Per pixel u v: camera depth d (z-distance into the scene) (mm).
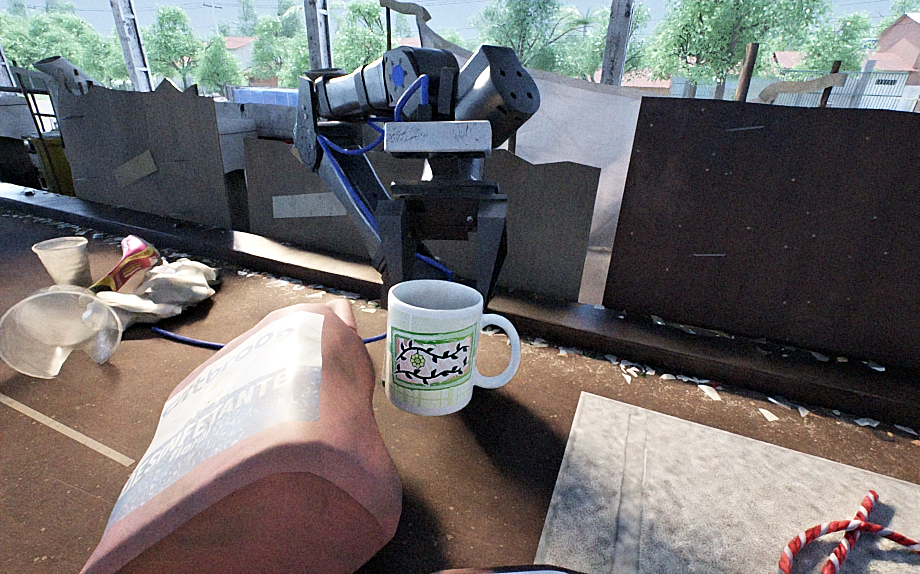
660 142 640
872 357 623
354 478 269
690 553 379
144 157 1046
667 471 458
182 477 264
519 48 30142
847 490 444
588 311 709
